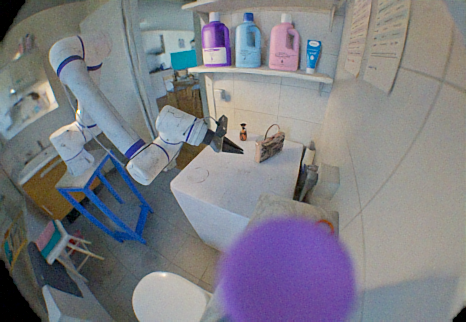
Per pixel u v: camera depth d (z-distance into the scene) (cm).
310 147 73.2
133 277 85.4
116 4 70.1
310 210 28.2
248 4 54.9
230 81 90.8
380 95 19.5
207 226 80.3
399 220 10.4
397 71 14.4
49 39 61.5
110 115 38.3
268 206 29.4
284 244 5.1
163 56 480.2
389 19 14.2
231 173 73.5
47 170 77.7
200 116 322.9
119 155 198.8
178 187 65.6
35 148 81.1
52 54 22.8
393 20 13.1
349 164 29.2
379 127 19.0
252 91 89.6
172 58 444.5
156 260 101.2
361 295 10.3
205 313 14.2
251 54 63.5
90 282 69.1
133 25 90.7
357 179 23.5
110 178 173.1
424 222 7.2
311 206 29.0
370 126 22.3
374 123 20.9
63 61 25.7
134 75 114.6
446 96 6.5
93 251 93.0
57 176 89.7
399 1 10.2
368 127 23.1
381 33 17.6
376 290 8.8
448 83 6.0
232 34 72.4
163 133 49.0
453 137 5.8
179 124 47.3
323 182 33.2
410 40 10.5
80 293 47.8
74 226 107.0
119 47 95.2
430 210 7.0
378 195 15.7
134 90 120.7
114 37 89.5
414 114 11.1
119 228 99.4
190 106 382.4
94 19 78.1
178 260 104.1
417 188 9.2
